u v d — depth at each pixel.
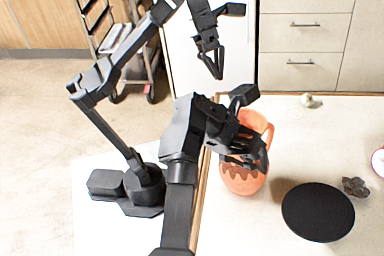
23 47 2.969
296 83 2.350
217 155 1.113
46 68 2.941
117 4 2.633
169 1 2.013
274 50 2.188
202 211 0.974
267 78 2.340
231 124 0.639
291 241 0.897
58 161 2.199
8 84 2.806
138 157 1.052
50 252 1.769
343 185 0.969
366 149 1.101
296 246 0.886
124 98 2.609
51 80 2.816
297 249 0.881
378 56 2.162
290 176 1.041
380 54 2.151
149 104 2.546
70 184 2.066
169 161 0.553
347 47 2.135
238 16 0.827
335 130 1.165
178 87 2.445
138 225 1.084
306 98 1.230
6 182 2.101
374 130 1.157
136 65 2.567
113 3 2.630
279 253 0.876
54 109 2.558
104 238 1.059
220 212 0.967
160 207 1.115
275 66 2.270
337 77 2.292
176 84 2.428
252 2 1.980
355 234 0.901
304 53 2.187
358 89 2.346
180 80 2.401
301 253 0.873
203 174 1.063
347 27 2.045
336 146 1.116
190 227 0.523
